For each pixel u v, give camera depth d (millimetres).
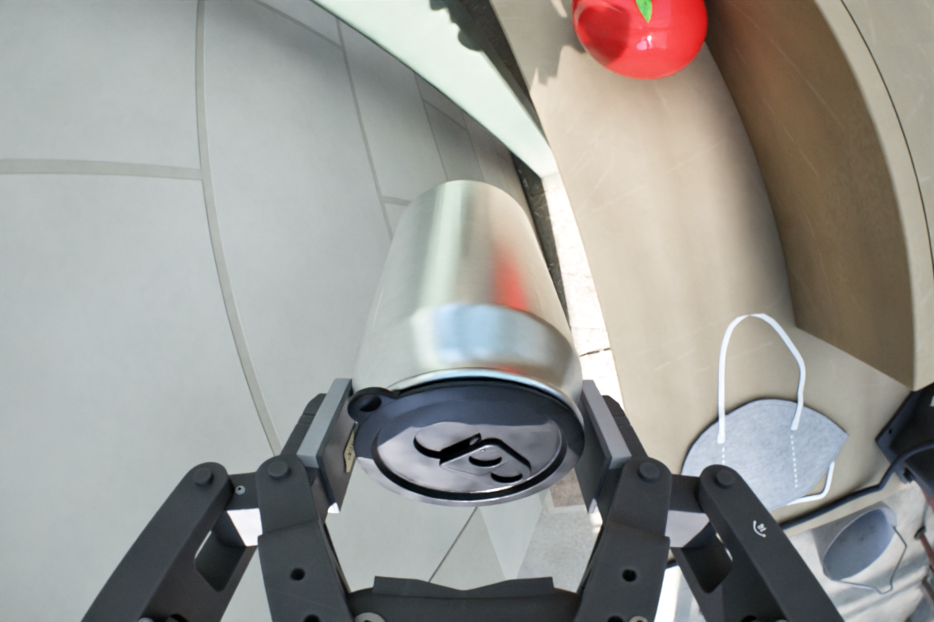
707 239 220
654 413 248
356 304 302
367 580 218
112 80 128
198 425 156
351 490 238
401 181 425
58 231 104
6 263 78
